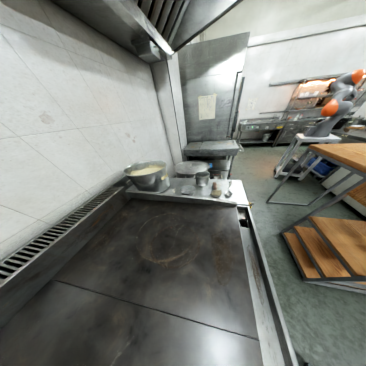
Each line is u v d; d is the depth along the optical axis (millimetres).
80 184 514
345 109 1249
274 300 277
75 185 495
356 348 607
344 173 1422
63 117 436
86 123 514
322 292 793
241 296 284
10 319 280
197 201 568
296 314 719
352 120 1819
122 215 551
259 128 3235
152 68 931
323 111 1338
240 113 3500
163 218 516
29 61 347
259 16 2230
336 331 656
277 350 237
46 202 412
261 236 1165
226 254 369
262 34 2378
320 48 2388
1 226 327
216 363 212
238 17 2276
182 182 770
